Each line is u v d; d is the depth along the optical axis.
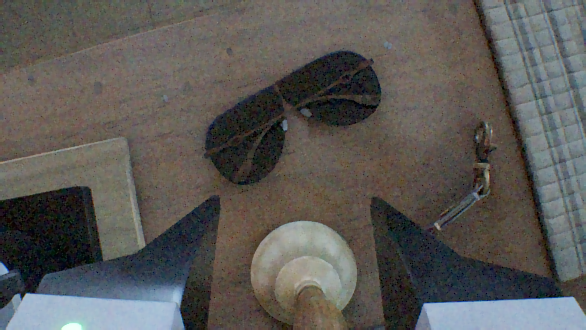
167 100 0.326
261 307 0.321
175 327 0.088
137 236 0.310
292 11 0.330
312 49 0.329
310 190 0.325
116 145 0.312
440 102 0.329
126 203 0.311
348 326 0.321
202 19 0.329
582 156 0.316
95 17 1.096
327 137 0.326
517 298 0.094
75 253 0.294
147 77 0.327
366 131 0.327
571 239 0.314
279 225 0.323
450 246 0.324
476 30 0.332
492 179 0.327
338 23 0.330
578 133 0.317
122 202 0.311
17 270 0.222
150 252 0.110
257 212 0.324
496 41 0.320
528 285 0.097
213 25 0.329
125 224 0.310
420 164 0.327
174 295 0.095
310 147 0.326
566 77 0.319
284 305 0.267
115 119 0.325
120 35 1.095
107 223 0.310
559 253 0.313
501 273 0.101
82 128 0.324
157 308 0.089
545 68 0.319
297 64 0.328
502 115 0.329
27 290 0.242
